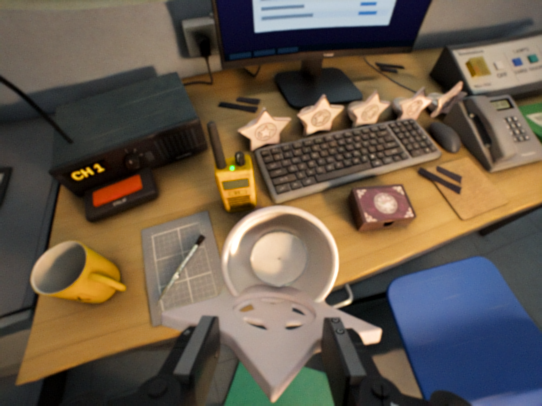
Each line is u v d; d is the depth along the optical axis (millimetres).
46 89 607
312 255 172
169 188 488
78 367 898
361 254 422
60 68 579
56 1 521
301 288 168
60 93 625
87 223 442
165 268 399
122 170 467
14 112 628
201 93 663
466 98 553
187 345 81
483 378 538
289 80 682
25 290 390
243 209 456
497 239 1241
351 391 67
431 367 550
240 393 864
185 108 484
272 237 161
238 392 866
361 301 849
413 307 630
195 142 503
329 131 584
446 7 769
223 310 126
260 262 162
